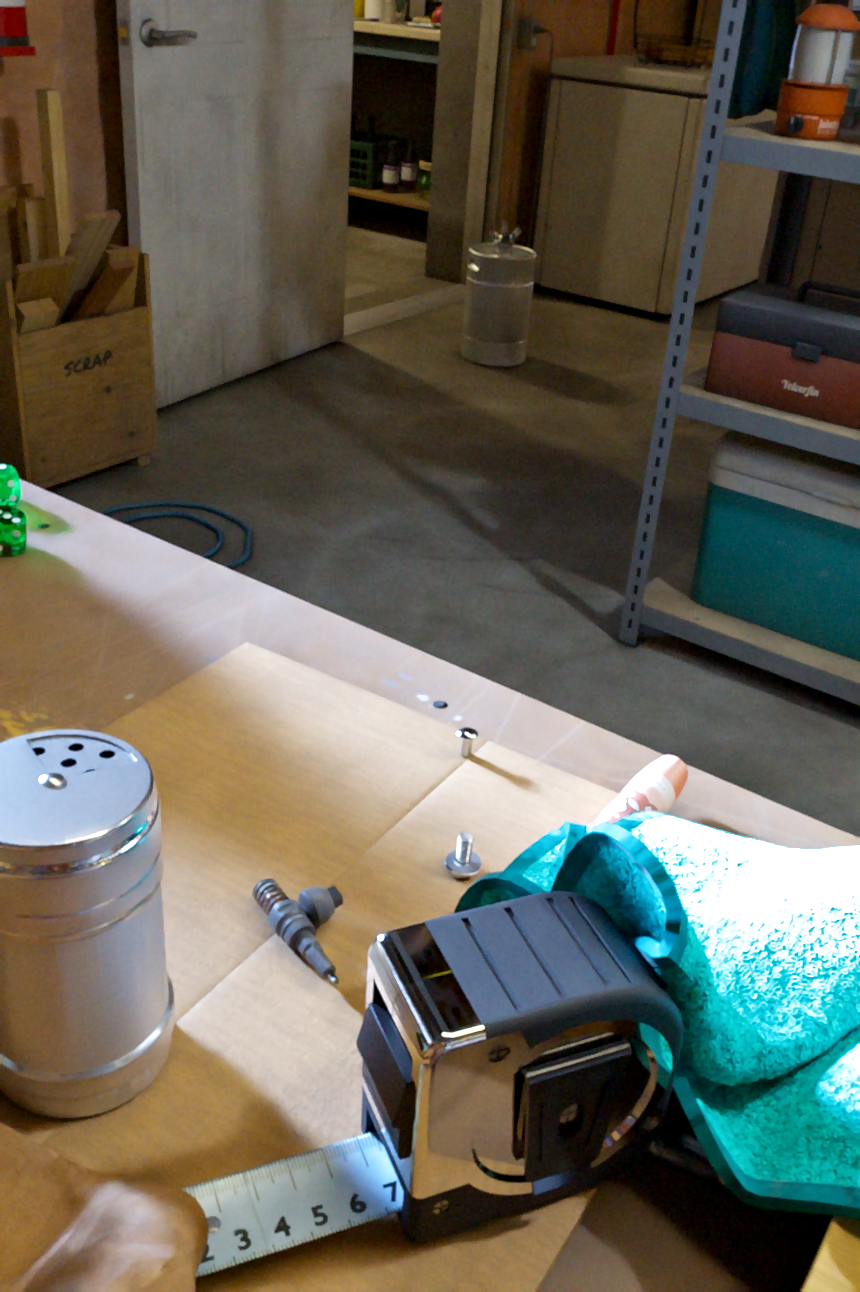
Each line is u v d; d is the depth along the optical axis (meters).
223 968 0.390
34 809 0.298
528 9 4.369
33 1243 0.299
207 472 3.053
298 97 3.497
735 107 2.257
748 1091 0.344
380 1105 0.306
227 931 0.404
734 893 0.396
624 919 0.333
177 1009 0.374
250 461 3.135
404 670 0.565
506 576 2.666
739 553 2.297
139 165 3.036
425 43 5.083
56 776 0.307
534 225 4.935
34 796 0.302
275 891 0.409
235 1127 0.338
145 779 0.312
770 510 2.224
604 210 4.561
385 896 0.425
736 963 0.364
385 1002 0.306
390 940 0.300
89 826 0.295
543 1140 0.300
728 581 2.335
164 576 0.629
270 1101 0.347
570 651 2.401
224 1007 0.376
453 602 2.544
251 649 0.563
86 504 2.838
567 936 0.304
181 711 0.515
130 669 0.550
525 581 2.652
